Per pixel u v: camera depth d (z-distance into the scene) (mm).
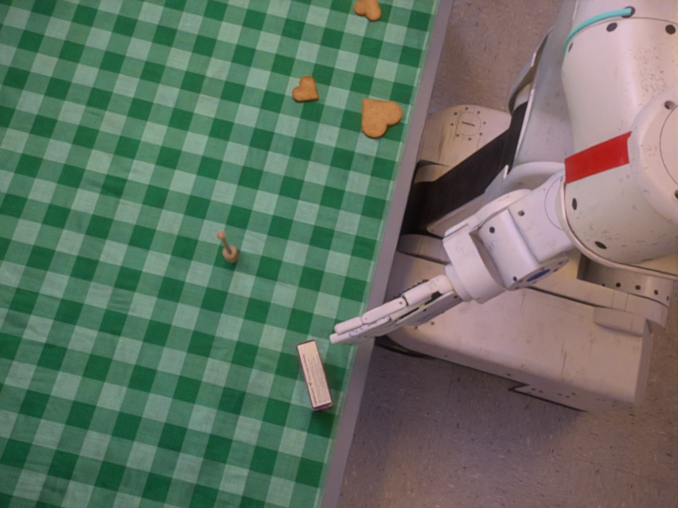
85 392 932
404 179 1018
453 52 1877
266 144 1028
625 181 483
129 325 956
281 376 940
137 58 1060
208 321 958
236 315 961
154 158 1019
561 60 680
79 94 1044
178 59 1061
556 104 768
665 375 1663
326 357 948
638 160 461
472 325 1304
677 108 466
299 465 911
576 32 542
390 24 1082
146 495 900
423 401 1638
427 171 1386
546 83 741
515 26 1899
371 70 1061
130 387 934
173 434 920
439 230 1288
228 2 1088
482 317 1308
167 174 1013
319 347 951
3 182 1006
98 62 1058
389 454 1606
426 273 1329
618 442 1622
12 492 900
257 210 1001
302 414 928
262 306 965
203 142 1027
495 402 1640
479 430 1623
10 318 956
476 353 1297
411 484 1590
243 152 1024
